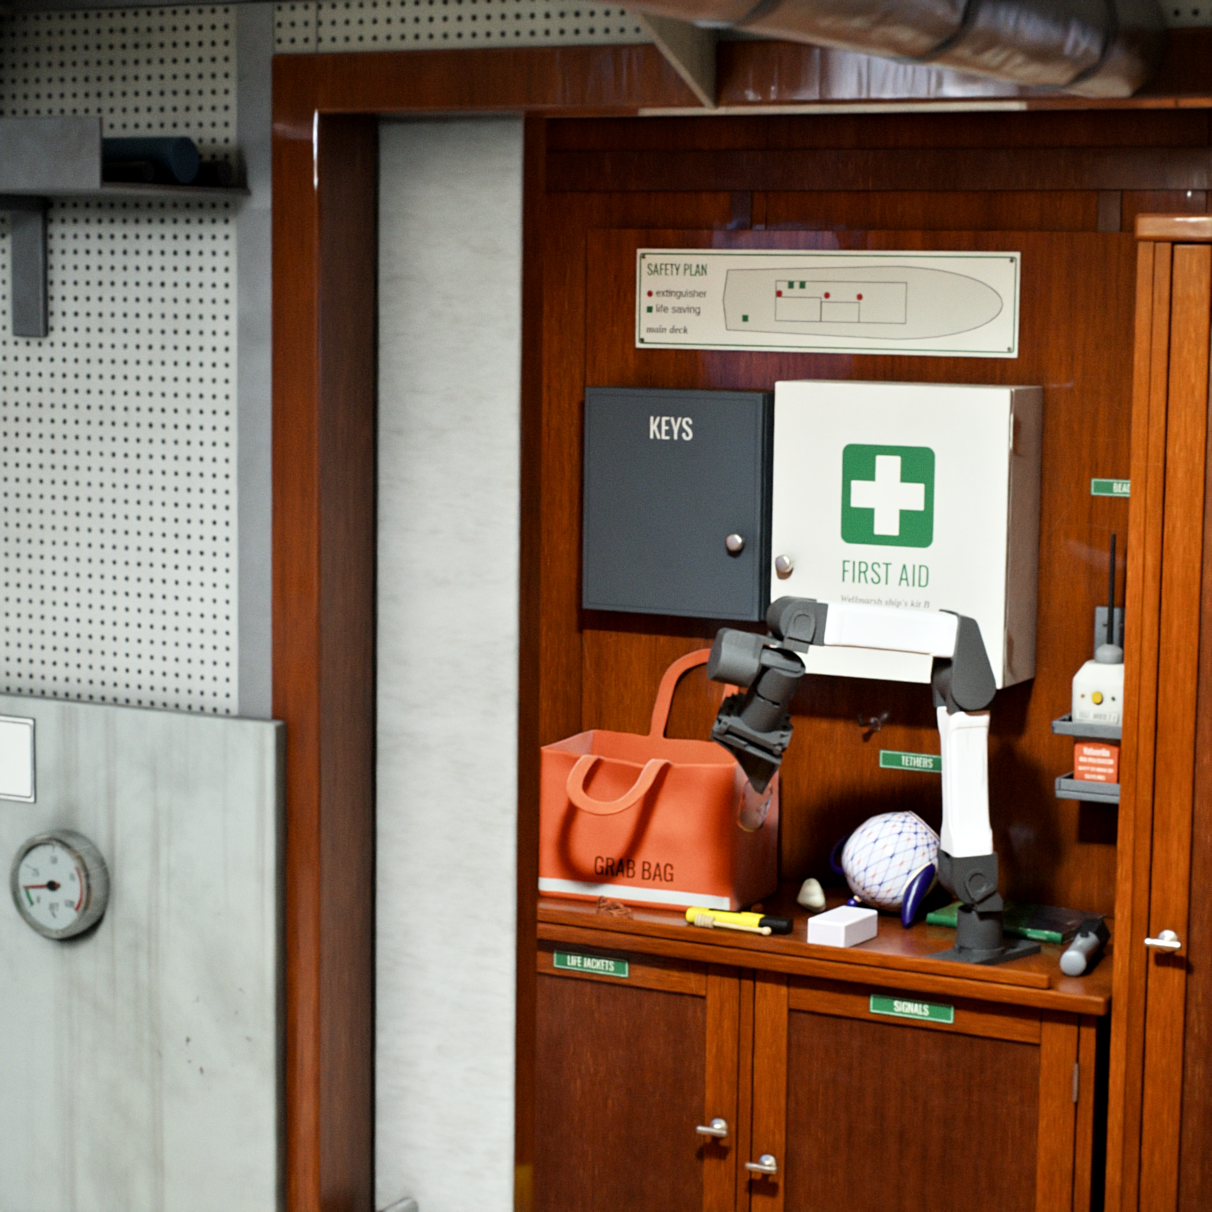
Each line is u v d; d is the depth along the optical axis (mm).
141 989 2045
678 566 4314
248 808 1986
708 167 4325
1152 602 3600
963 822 3810
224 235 1977
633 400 4324
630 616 4447
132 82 2002
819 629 3727
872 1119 3858
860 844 4093
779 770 4350
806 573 4143
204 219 1984
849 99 1743
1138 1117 3672
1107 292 4038
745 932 4003
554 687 4542
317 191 1932
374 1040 2065
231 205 1972
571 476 4492
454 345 1979
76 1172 2089
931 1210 3829
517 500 1969
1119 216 4032
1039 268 4082
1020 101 1694
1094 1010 3665
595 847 4182
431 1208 2055
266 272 1961
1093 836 4122
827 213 4246
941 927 4049
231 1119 2018
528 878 2014
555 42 1841
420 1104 2051
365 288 1989
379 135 1992
